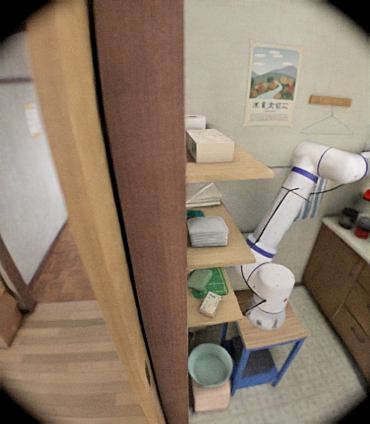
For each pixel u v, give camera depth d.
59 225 2.821
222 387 1.166
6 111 1.779
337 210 1.657
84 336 1.634
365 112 1.279
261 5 0.937
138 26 0.252
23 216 2.033
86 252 0.285
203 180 0.589
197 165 0.654
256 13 0.956
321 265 1.719
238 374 1.107
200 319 0.940
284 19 0.979
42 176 2.449
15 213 1.906
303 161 0.969
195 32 0.977
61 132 0.209
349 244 1.404
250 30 0.996
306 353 1.503
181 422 1.069
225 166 0.645
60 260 2.382
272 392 1.293
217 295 1.015
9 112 1.825
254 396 1.280
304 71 1.122
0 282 1.531
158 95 0.298
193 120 0.834
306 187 0.970
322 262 1.706
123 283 0.398
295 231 1.702
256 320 1.039
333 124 1.298
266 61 1.076
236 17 0.959
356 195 1.609
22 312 1.762
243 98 1.164
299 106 1.220
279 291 0.914
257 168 0.629
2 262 1.479
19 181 1.993
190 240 0.864
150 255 0.439
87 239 0.275
